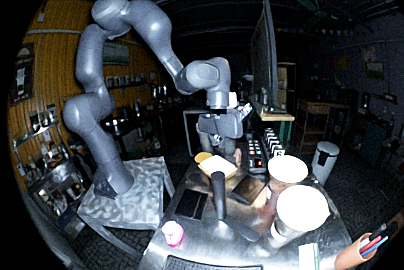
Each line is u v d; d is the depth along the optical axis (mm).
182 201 314
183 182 415
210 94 399
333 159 894
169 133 2264
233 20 2322
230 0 1561
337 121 2376
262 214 267
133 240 583
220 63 386
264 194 338
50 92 387
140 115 1622
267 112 730
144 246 563
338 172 1193
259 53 1748
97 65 228
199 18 2221
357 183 820
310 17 1584
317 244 120
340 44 1744
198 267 127
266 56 1390
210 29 2460
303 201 145
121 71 1624
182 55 4241
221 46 3920
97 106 255
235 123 359
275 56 1172
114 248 393
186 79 342
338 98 1909
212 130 436
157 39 288
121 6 163
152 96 2385
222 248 180
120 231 619
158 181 416
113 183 293
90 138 234
